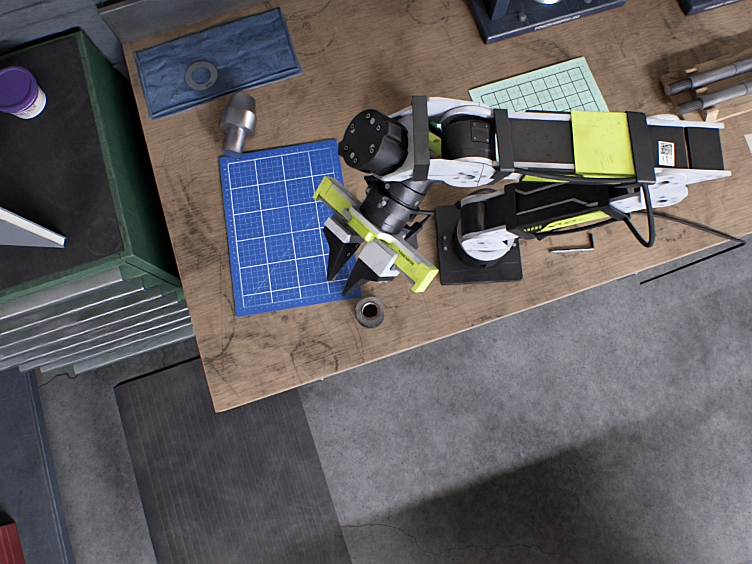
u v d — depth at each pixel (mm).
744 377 1768
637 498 1692
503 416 1745
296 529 1668
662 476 1705
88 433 1735
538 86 989
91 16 961
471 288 916
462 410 1749
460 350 1788
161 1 944
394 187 574
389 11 1025
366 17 1022
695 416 1743
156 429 1729
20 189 894
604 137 531
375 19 1022
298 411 1744
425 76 997
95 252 871
